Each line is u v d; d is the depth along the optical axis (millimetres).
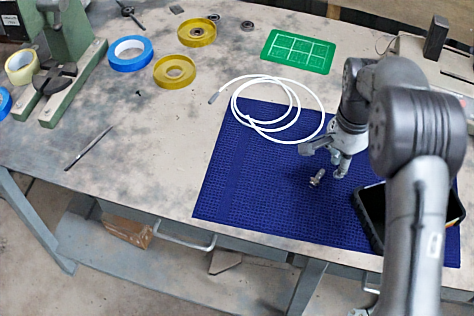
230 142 935
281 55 1091
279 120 965
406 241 361
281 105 994
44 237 1428
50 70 1008
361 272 888
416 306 345
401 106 363
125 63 1047
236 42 1125
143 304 1635
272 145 930
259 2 1460
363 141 701
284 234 813
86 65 1037
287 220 830
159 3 1237
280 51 1100
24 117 970
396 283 360
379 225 783
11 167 905
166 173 894
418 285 349
